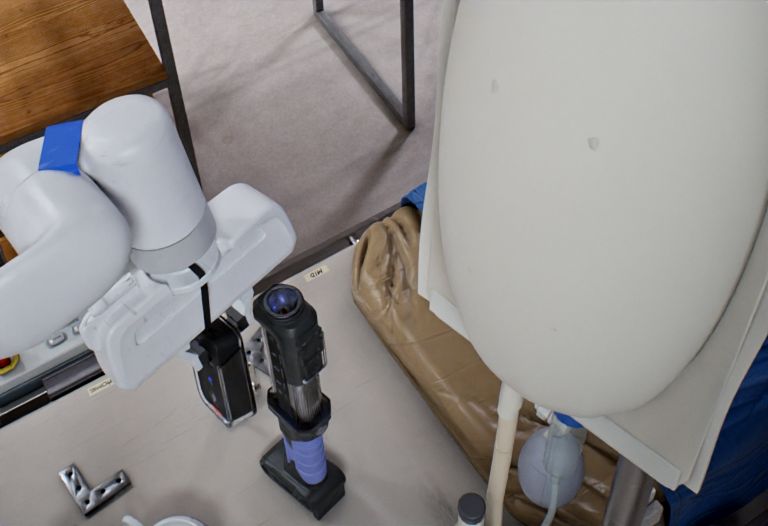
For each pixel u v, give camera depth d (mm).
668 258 323
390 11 2961
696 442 393
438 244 460
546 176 325
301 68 2830
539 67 311
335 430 1223
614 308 341
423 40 2864
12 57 2246
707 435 388
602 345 354
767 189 317
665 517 1114
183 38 2962
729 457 1093
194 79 2839
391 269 1295
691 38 285
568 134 313
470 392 1160
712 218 314
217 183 2569
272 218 930
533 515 1080
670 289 331
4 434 1258
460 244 380
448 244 393
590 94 303
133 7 3081
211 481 1193
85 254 741
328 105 2722
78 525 1170
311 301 1354
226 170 2597
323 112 2706
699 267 326
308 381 977
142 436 1240
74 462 1224
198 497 1181
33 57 2240
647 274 328
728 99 291
